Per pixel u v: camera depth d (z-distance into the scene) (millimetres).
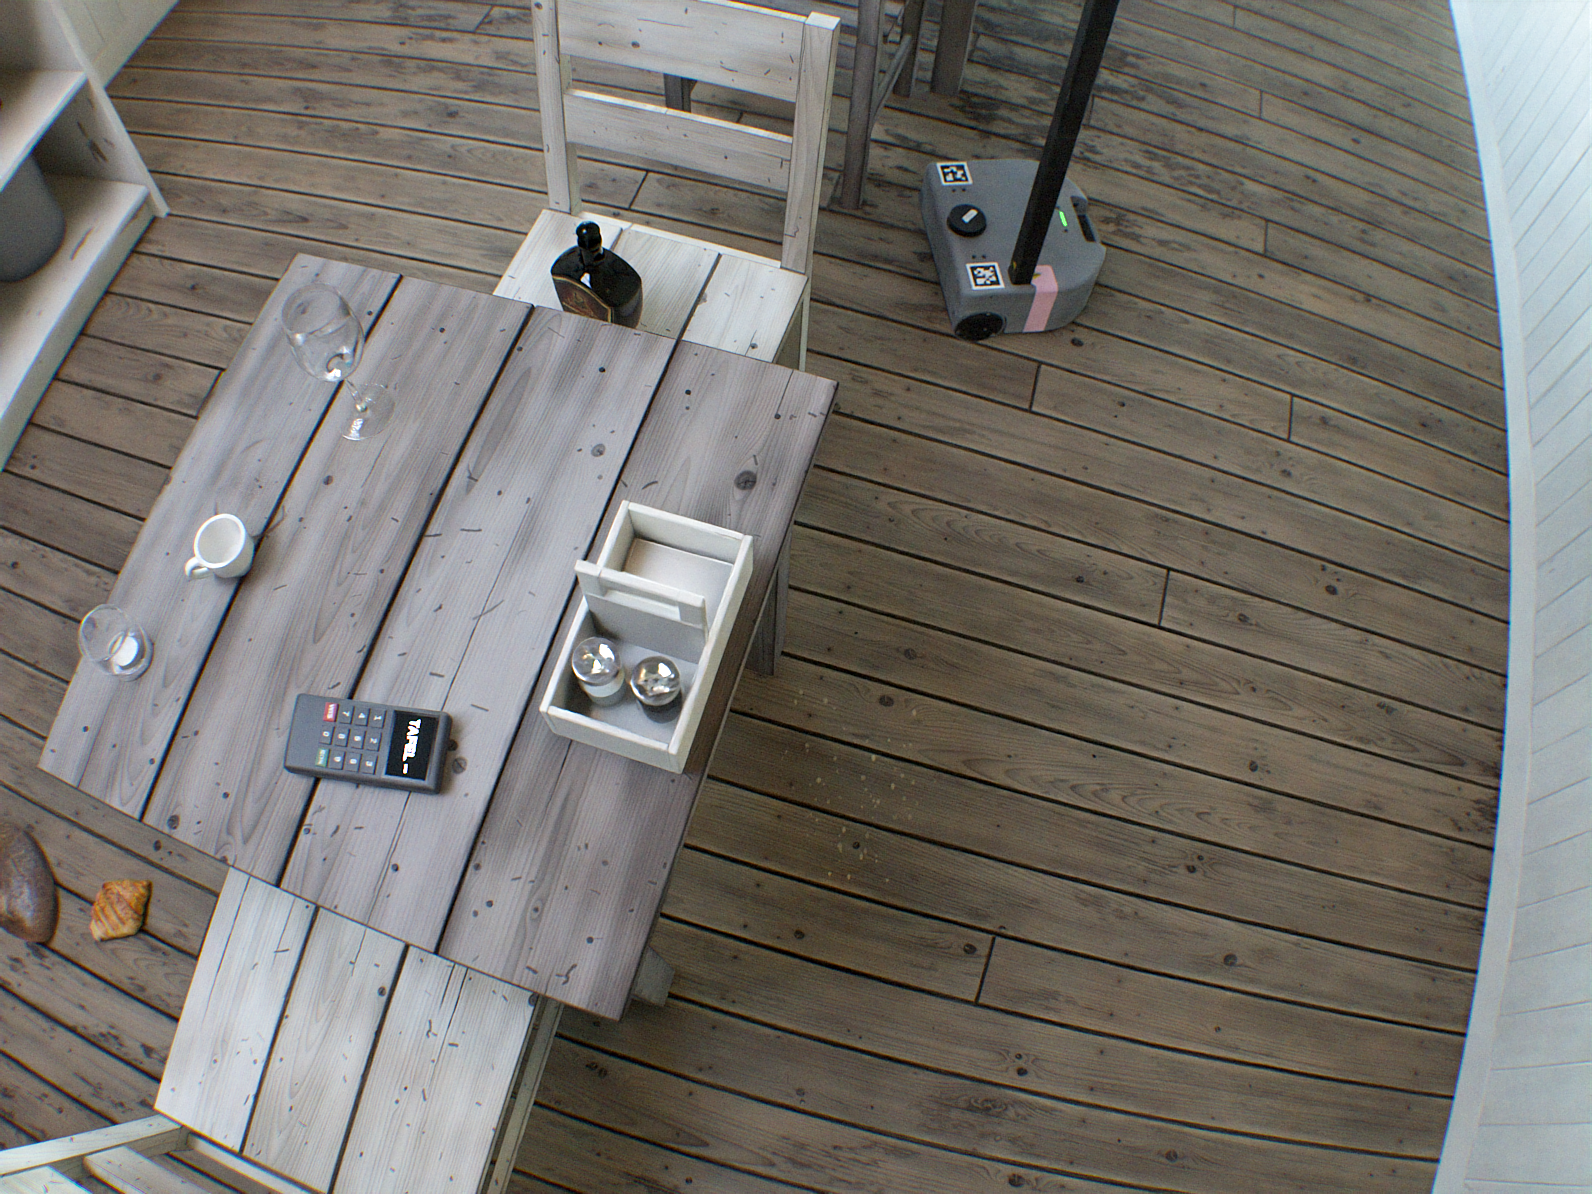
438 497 1181
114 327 2155
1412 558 2048
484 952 1003
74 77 1807
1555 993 1476
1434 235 2391
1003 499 2057
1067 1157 1626
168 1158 1543
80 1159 940
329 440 1201
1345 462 2130
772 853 1804
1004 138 2406
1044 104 2460
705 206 2293
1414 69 2647
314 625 1119
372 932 1288
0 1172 796
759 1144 1626
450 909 1020
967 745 1883
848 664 1928
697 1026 1694
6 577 1925
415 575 1144
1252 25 2649
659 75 2448
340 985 1260
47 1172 860
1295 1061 1686
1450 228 2406
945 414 2119
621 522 1091
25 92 1798
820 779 1852
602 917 1022
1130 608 1985
